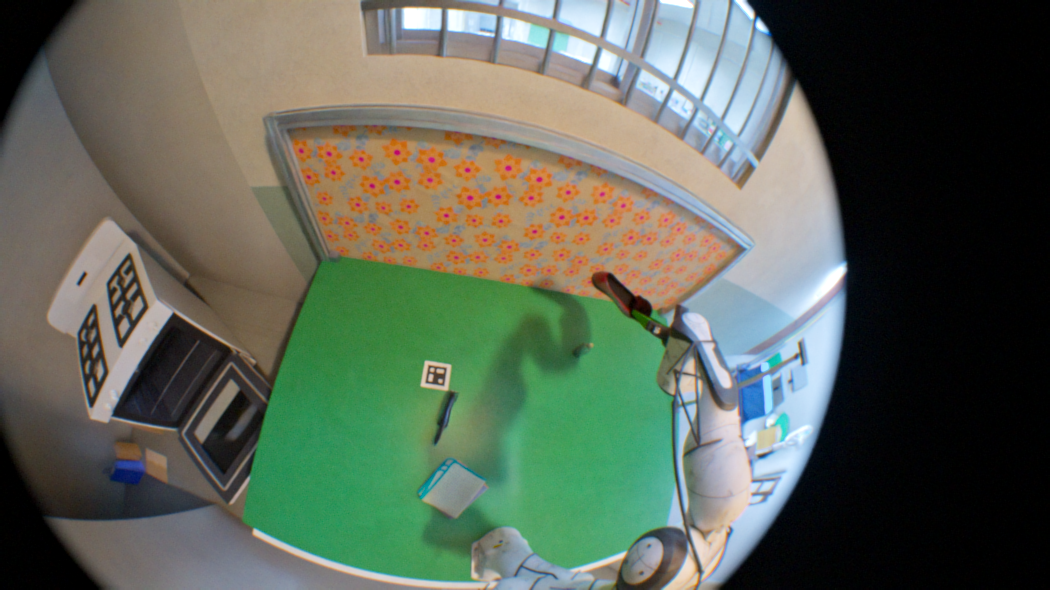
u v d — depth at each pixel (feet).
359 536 1.627
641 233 1.877
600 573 1.534
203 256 4.662
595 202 1.807
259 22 0.985
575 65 1.139
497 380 2.517
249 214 3.081
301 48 1.232
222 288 5.805
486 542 1.487
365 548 1.548
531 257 2.650
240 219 3.215
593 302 2.982
